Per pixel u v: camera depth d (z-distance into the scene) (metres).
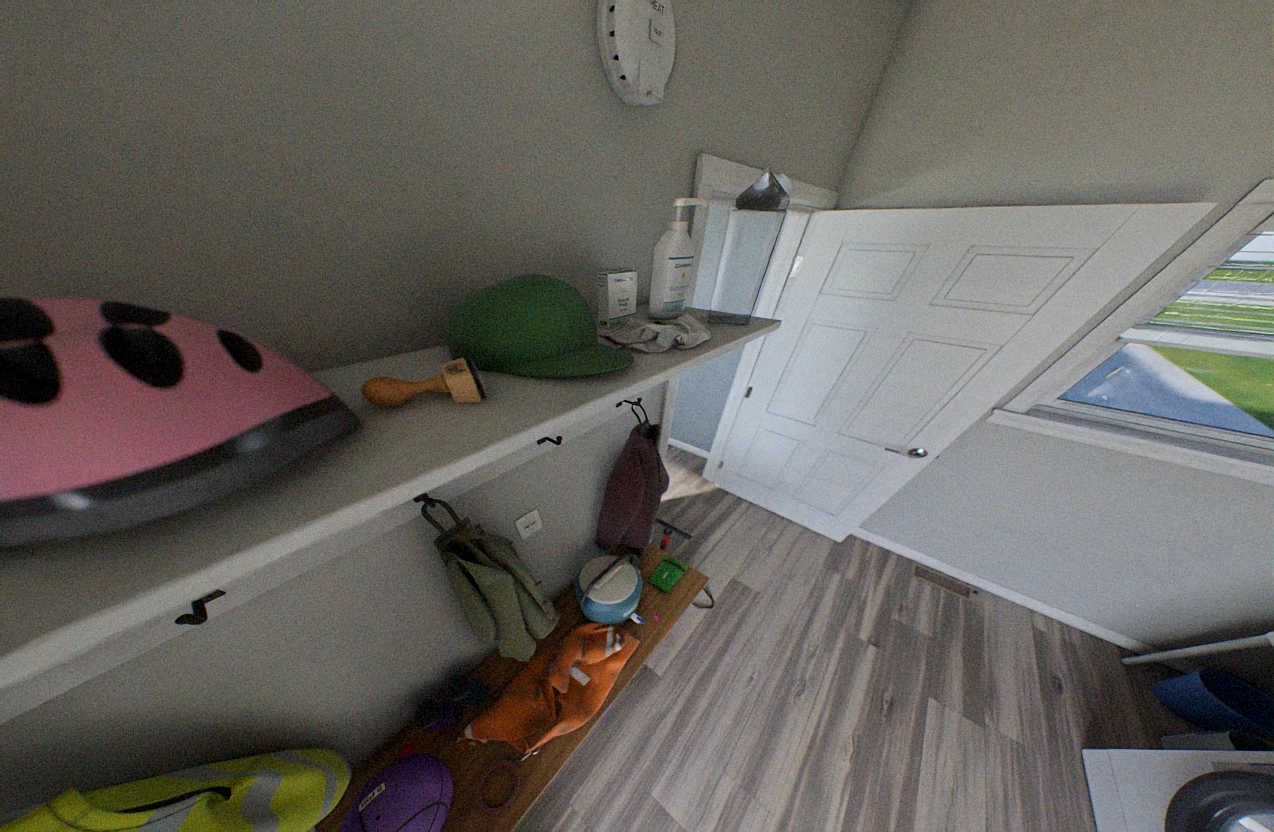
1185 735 1.210
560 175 0.464
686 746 1.227
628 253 0.634
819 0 0.651
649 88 0.452
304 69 0.270
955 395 1.262
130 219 0.249
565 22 0.378
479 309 0.340
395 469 0.224
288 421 0.192
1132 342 1.032
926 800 1.116
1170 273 0.912
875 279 1.217
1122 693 1.382
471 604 0.632
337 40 0.274
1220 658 1.354
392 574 0.624
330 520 0.190
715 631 1.581
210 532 0.177
